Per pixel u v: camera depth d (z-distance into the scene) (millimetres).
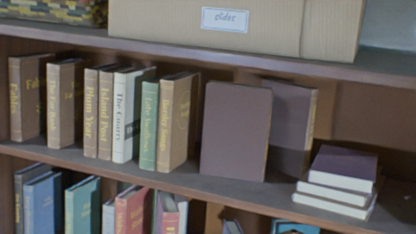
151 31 993
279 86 1125
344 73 847
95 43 1015
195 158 1202
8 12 1182
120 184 1358
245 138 1069
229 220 1350
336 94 1174
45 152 1166
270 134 1160
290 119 1119
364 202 956
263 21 922
